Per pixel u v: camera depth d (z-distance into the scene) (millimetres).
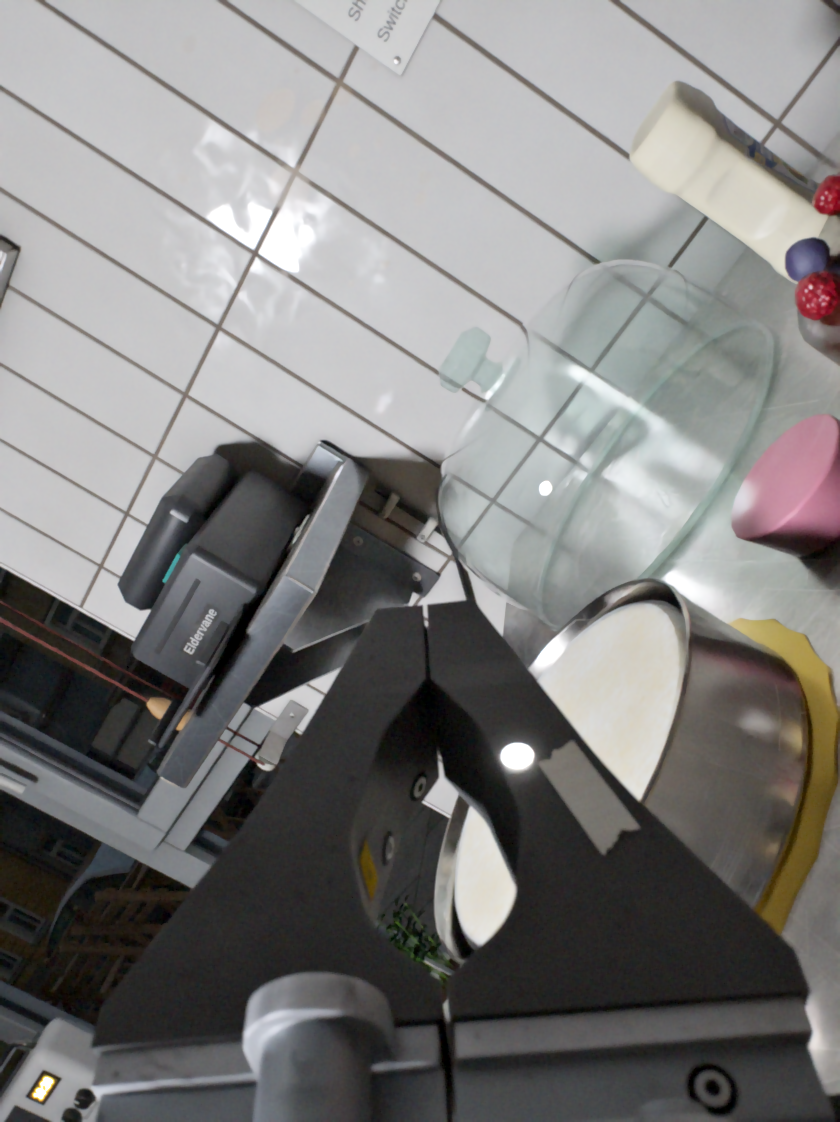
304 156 743
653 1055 102
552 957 109
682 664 327
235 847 127
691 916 112
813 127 682
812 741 319
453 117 713
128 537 950
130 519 938
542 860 121
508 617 749
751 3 650
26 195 789
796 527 369
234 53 712
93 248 805
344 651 915
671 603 394
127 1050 106
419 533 889
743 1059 100
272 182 755
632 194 722
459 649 156
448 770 163
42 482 931
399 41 690
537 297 772
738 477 497
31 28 723
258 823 130
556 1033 103
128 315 830
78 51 727
